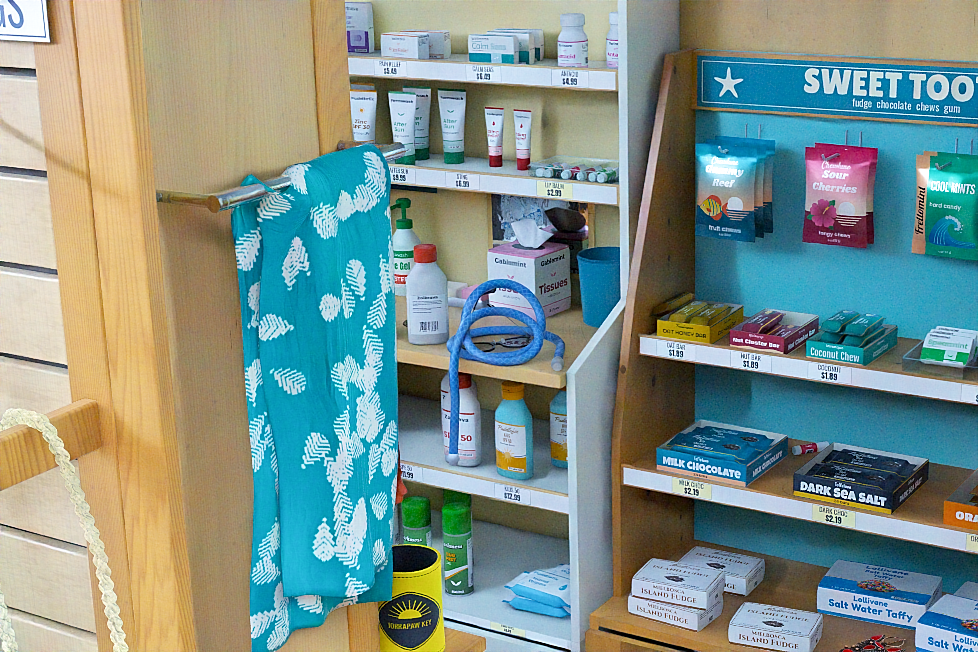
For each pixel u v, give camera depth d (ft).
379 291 4.631
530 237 10.470
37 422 4.042
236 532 4.711
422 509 10.412
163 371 4.117
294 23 4.646
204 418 4.536
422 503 10.428
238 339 4.614
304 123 4.737
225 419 4.610
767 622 9.270
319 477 4.607
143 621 4.357
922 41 9.141
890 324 9.417
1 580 4.644
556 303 10.478
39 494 4.462
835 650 9.193
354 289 4.582
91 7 3.903
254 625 4.633
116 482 4.276
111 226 4.051
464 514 10.296
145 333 4.081
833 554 10.175
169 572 4.255
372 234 4.588
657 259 9.740
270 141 4.623
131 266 4.049
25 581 4.588
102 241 4.080
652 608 9.576
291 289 4.456
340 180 4.478
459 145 10.609
